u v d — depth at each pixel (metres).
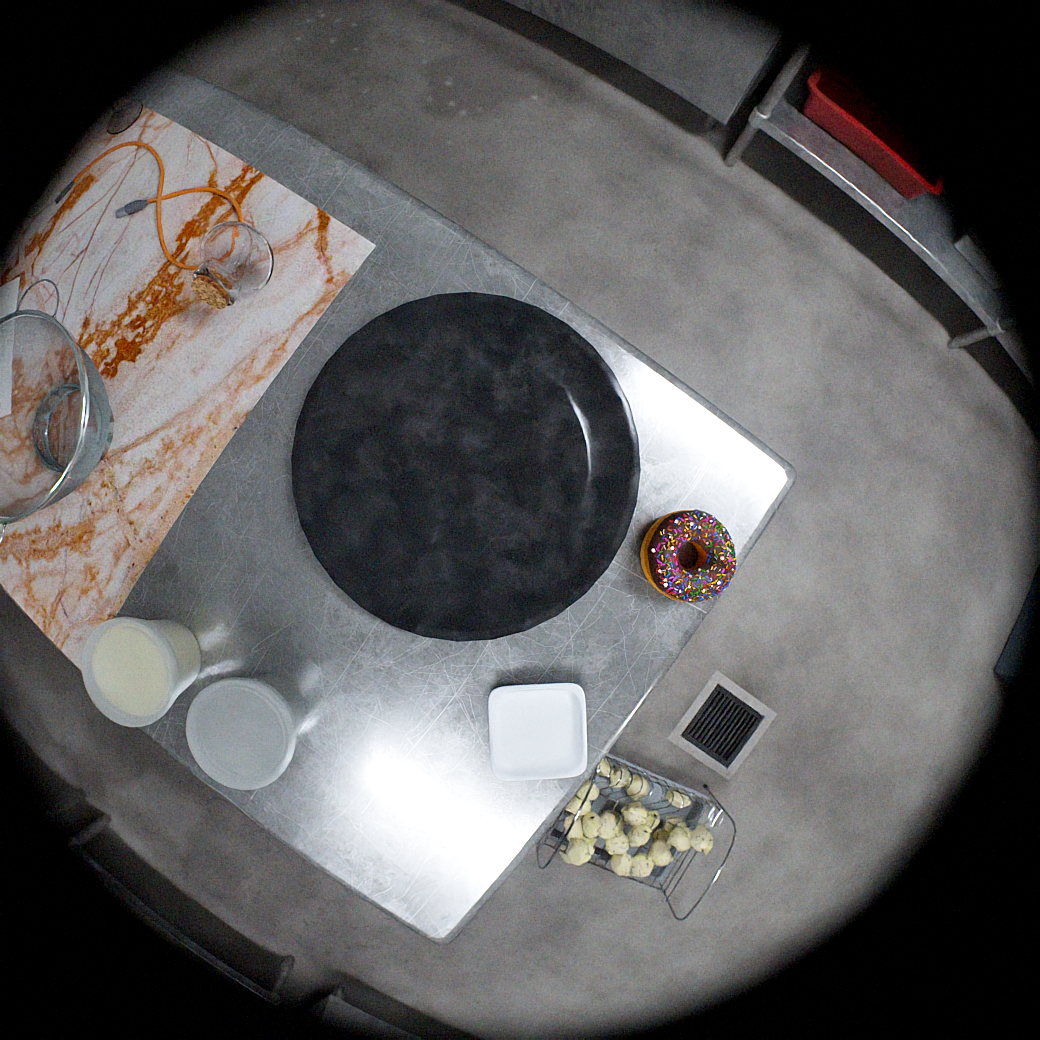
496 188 1.480
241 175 0.568
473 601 0.547
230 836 1.406
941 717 1.420
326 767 0.543
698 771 1.416
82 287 0.563
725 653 1.429
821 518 1.444
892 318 1.467
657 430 0.557
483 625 0.536
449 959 1.392
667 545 0.506
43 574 0.550
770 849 1.405
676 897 1.400
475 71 1.497
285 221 0.566
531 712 0.538
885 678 1.425
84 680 1.423
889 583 1.436
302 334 0.560
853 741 1.418
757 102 1.495
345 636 0.549
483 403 0.555
